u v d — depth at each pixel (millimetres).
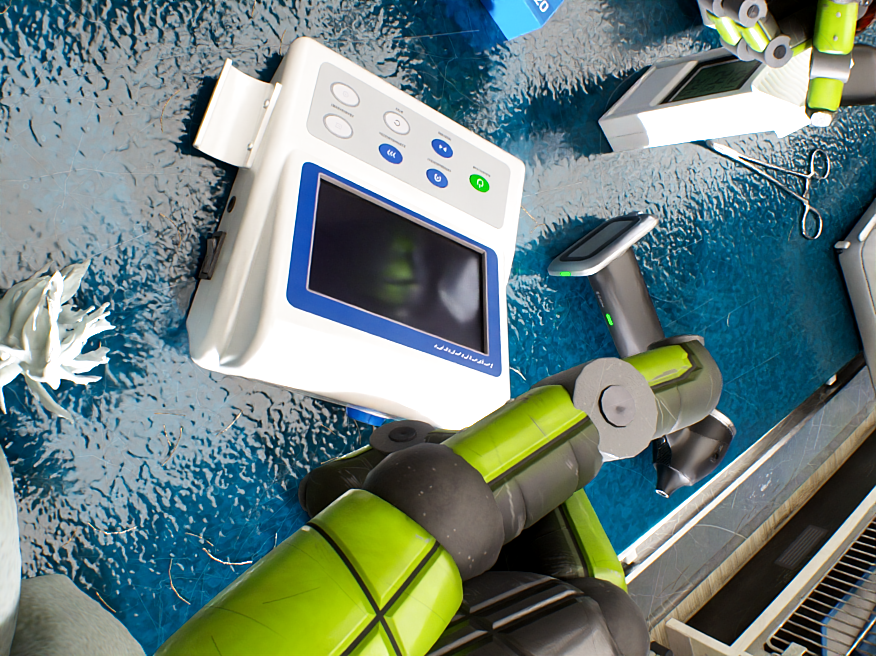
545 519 115
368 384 295
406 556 89
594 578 103
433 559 91
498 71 406
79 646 186
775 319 577
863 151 632
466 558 96
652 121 418
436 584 89
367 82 337
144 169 311
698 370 125
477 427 109
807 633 2050
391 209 334
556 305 448
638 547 582
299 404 362
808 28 308
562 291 450
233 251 298
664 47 477
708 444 471
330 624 81
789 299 585
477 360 330
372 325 298
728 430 478
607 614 96
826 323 621
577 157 445
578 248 434
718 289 533
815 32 300
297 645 79
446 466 99
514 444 105
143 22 304
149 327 319
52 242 294
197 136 302
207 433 338
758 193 548
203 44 319
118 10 297
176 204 320
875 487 2277
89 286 304
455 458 102
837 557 2066
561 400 111
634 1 458
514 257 426
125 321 313
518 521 104
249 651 79
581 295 459
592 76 445
